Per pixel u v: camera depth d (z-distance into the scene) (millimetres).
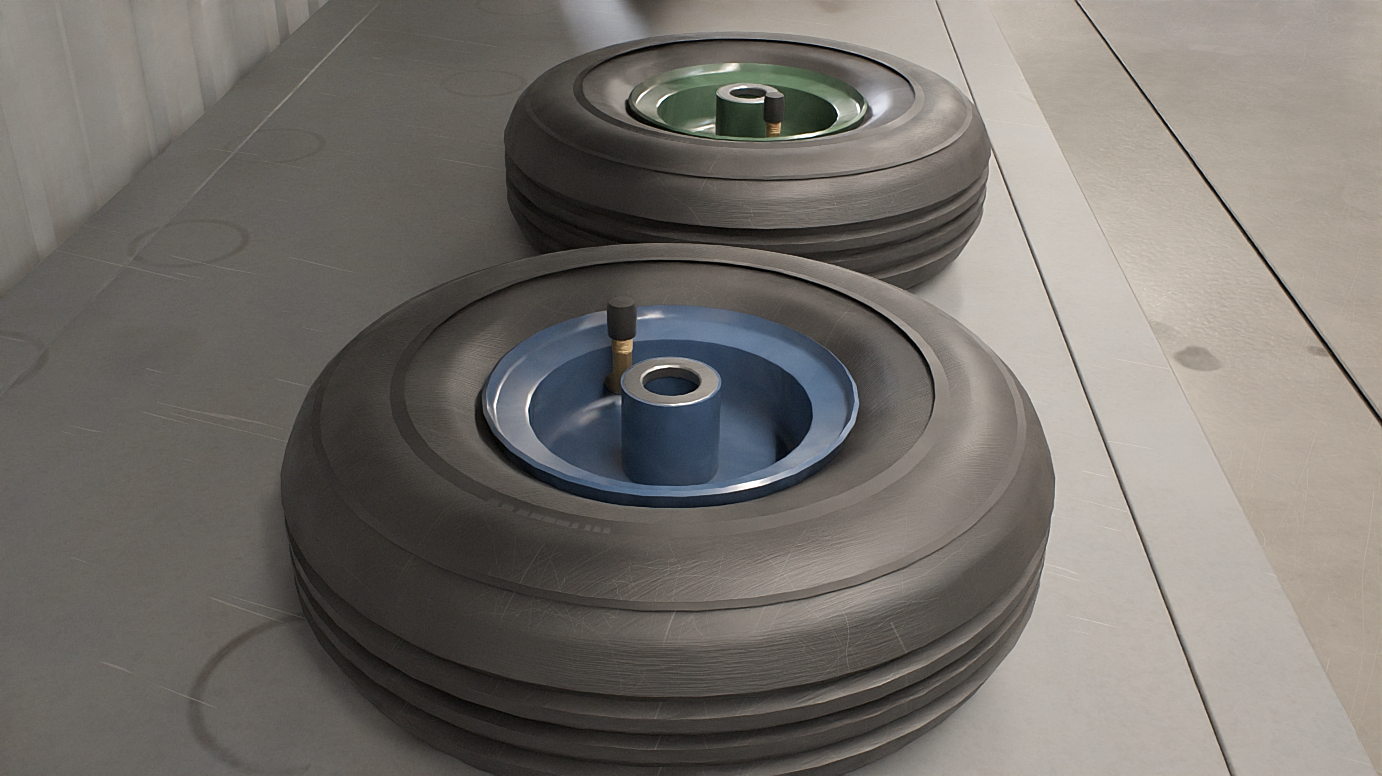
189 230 760
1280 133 1529
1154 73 1714
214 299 688
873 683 380
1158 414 608
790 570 374
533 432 453
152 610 480
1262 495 910
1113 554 518
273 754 422
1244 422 990
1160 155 1462
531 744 378
